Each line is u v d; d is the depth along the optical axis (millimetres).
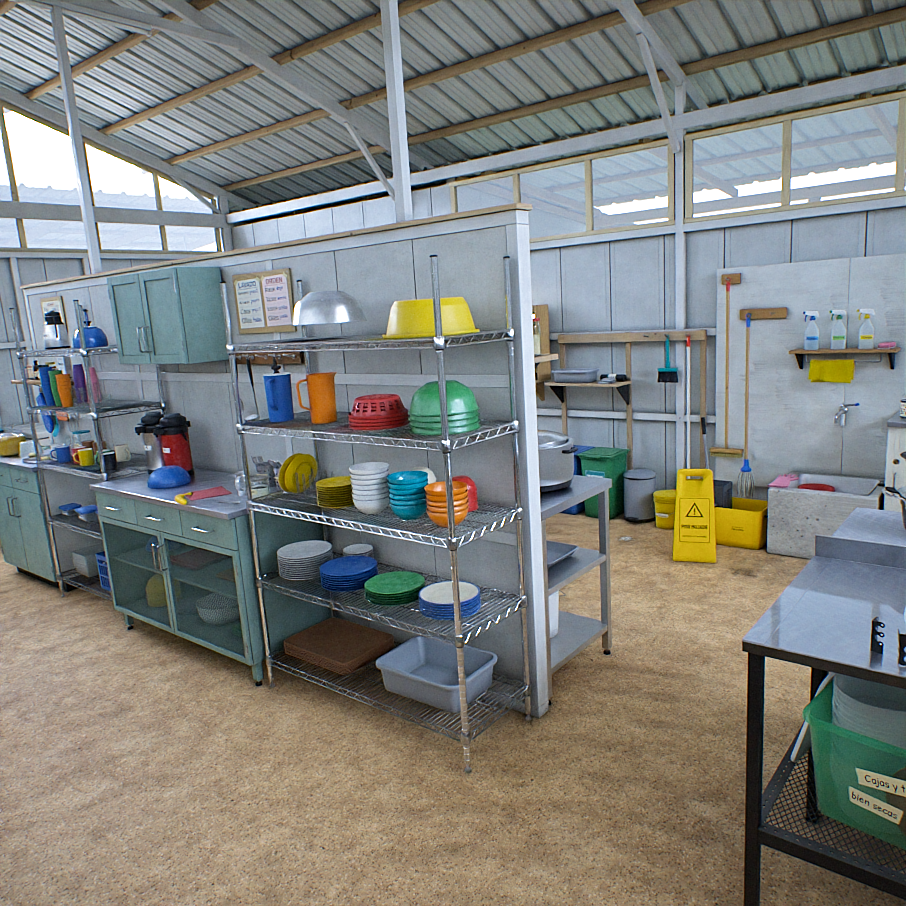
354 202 7902
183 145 7692
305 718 3228
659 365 5726
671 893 2157
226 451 4180
